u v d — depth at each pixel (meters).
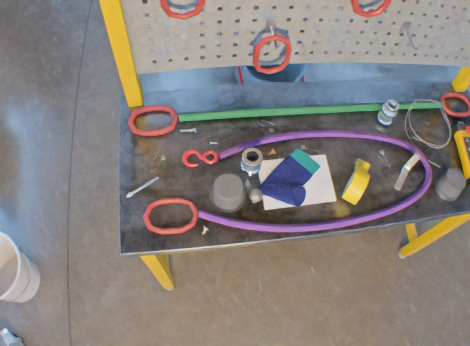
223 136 1.007
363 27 0.858
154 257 1.024
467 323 1.495
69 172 1.730
